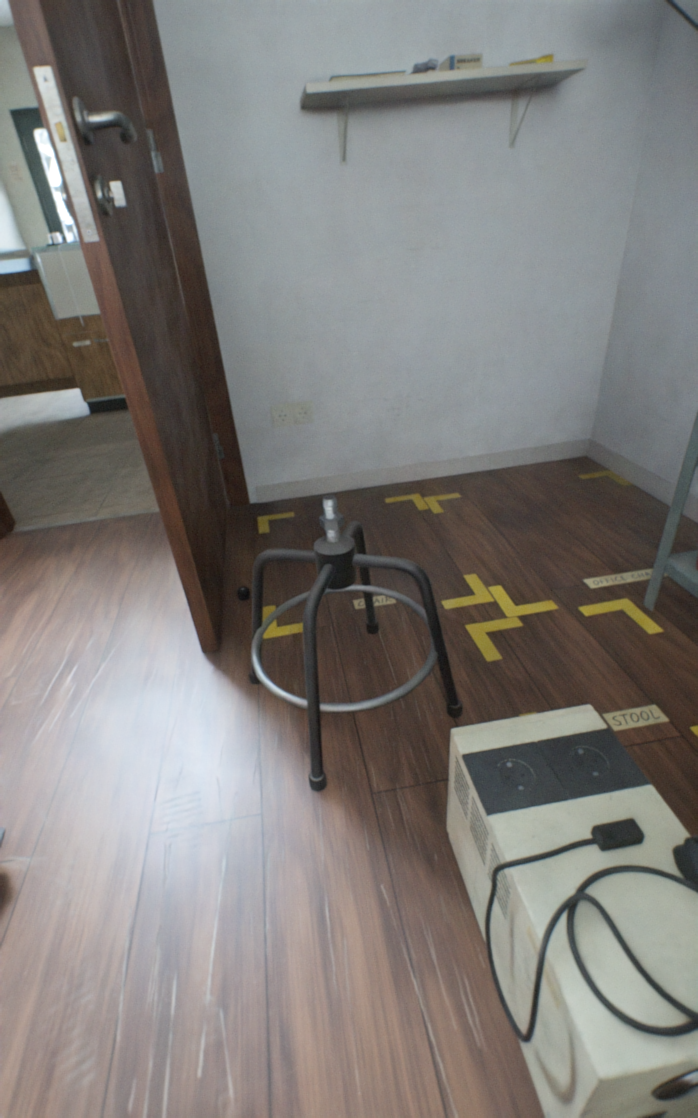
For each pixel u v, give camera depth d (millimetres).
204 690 1152
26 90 4619
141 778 971
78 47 822
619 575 1369
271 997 669
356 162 1484
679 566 1146
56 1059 637
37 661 1292
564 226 1641
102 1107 597
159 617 1403
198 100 1369
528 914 508
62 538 1871
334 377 1783
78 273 2964
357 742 995
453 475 2022
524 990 556
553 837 565
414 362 1794
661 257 1550
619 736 952
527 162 1540
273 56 1345
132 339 880
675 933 480
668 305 1552
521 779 630
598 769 632
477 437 1969
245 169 1457
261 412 1810
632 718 982
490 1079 586
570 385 1914
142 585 1549
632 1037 423
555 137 1518
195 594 1158
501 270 1682
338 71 1378
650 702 1010
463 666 1140
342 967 690
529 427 1978
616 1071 407
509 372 1858
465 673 1122
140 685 1185
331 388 1801
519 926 540
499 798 609
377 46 1363
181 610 1421
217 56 1331
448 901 745
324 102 1365
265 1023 647
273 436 1859
